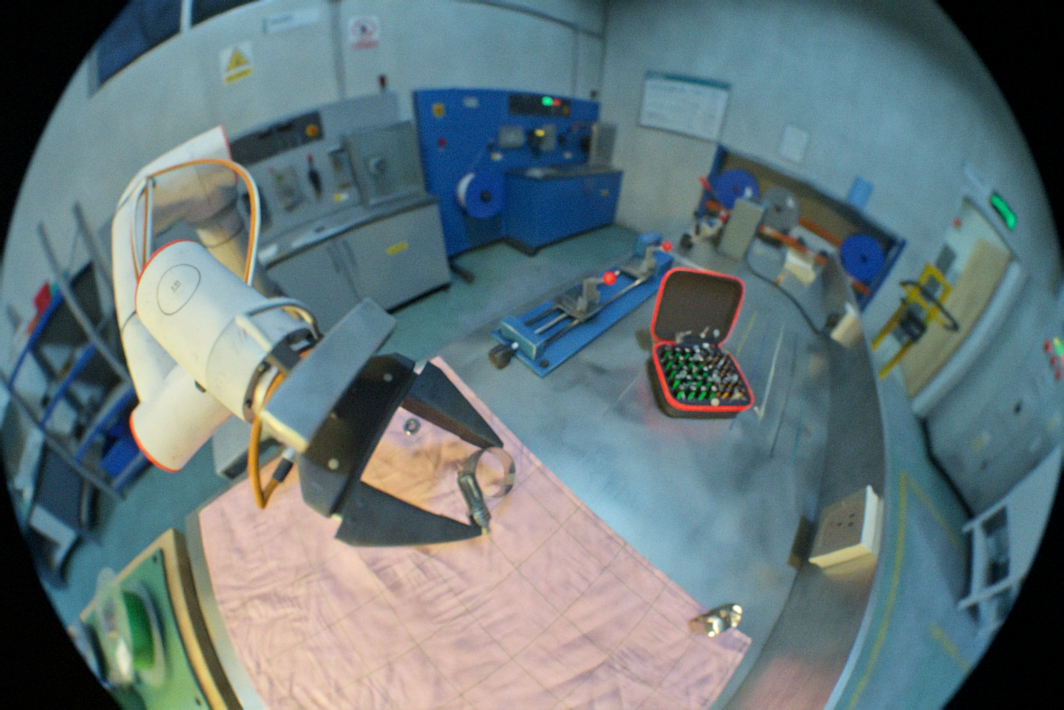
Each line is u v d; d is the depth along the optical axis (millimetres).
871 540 127
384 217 1404
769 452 345
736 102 1513
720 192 1987
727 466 336
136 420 88
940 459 707
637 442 368
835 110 884
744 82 1330
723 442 363
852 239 1255
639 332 532
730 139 1784
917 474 824
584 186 2434
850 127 868
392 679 153
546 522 293
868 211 1129
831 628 97
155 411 105
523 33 1452
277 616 166
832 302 630
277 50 578
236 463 424
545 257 2538
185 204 182
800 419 382
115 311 497
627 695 151
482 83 1631
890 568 504
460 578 245
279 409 86
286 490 284
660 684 155
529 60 1685
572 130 2374
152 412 102
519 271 2334
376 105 1202
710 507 297
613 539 278
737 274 764
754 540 258
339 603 202
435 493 311
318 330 152
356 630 185
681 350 423
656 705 137
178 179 147
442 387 211
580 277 671
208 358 96
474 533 164
